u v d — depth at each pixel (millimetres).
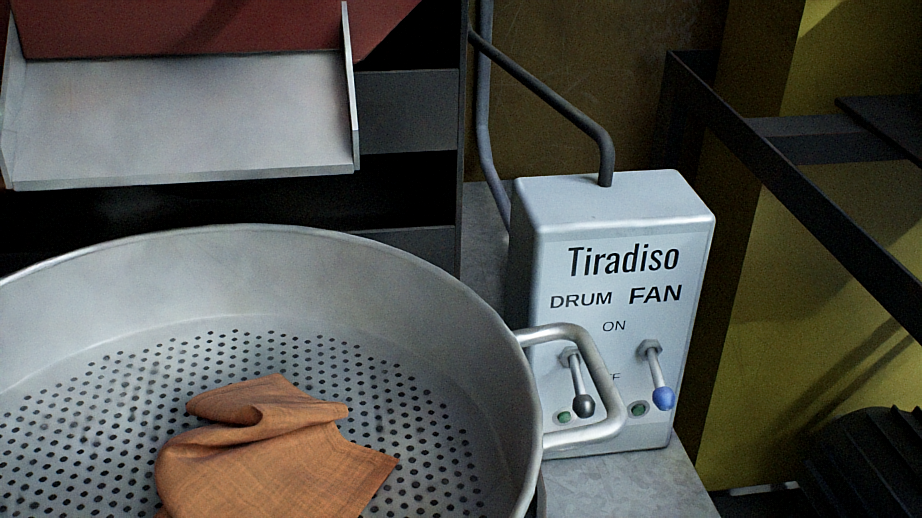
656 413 621
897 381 1033
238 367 540
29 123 465
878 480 895
